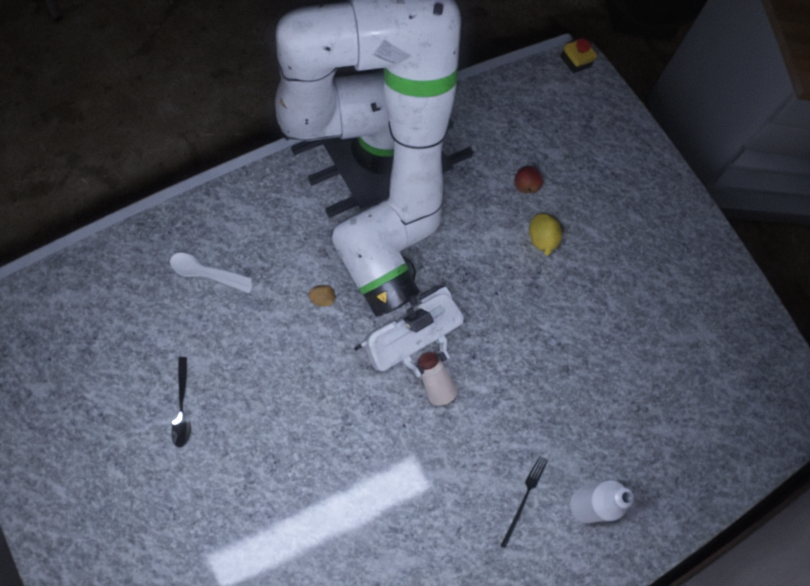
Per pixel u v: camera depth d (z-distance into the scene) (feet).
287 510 4.435
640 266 5.280
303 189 5.286
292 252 5.093
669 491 4.657
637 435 4.792
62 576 4.125
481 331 4.987
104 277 4.908
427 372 4.431
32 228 7.776
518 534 4.487
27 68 8.621
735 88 6.824
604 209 5.437
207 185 5.239
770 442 4.838
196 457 4.508
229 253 5.052
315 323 4.913
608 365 4.967
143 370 4.688
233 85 8.700
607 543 4.498
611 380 4.927
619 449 4.746
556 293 5.139
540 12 9.595
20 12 8.987
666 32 9.490
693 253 5.366
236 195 5.226
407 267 4.383
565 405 4.835
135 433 4.526
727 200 8.157
